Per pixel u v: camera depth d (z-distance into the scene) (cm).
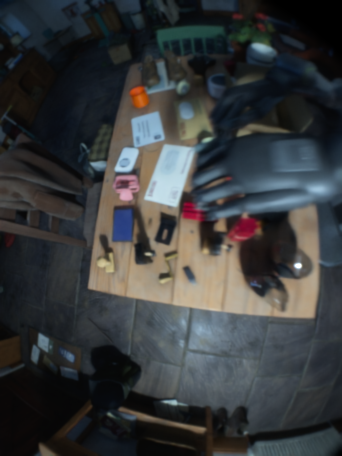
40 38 179.7
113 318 130.3
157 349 115.9
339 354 65.1
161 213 49.6
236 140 14.6
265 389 84.6
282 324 89.1
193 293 44.0
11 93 164.1
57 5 115.1
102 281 53.5
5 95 156.6
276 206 13.2
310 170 9.7
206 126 47.7
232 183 15.4
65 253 153.9
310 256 33.9
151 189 51.5
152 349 117.1
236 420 78.4
